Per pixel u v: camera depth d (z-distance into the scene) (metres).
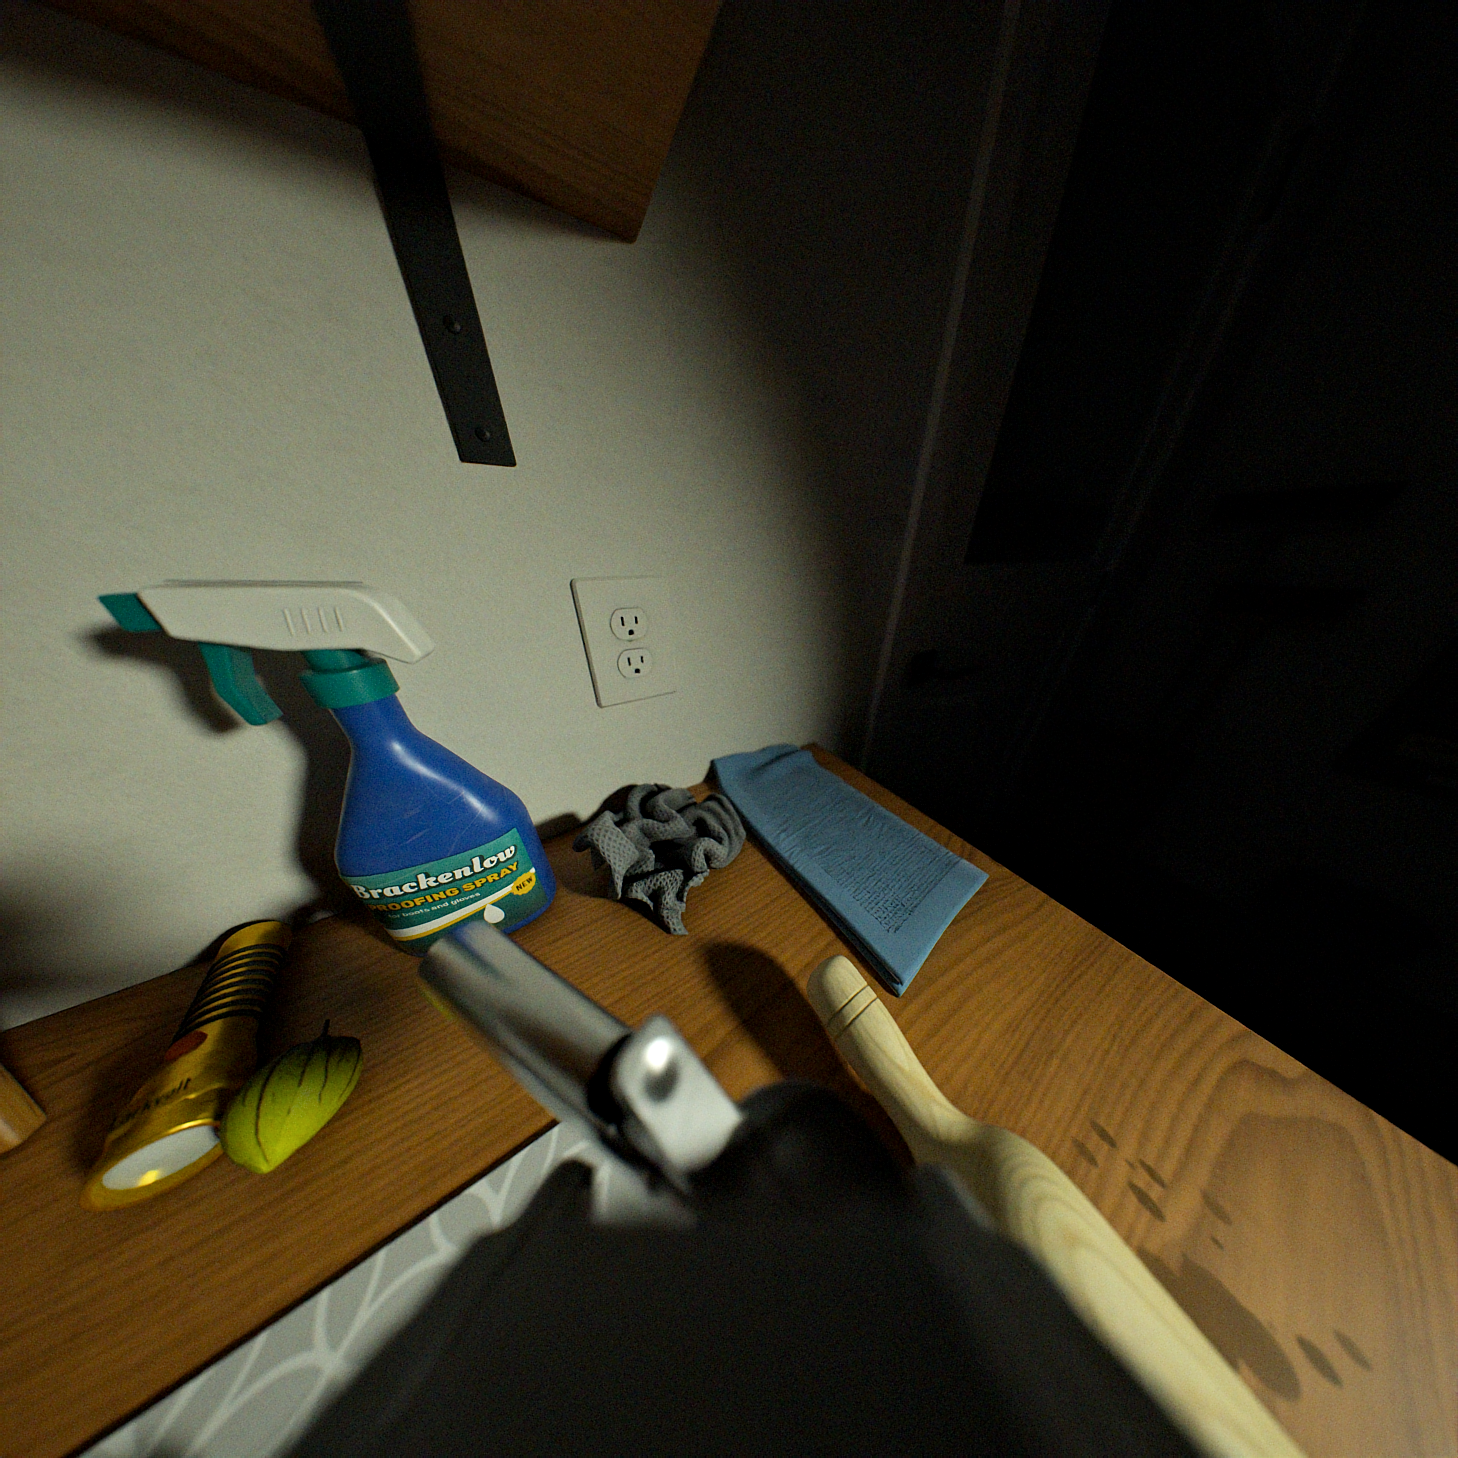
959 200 0.311
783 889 0.294
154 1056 0.196
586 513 0.259
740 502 0.317
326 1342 0.121
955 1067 0.190
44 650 0.165
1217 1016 0.208
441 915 0.226
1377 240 0.735
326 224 0.159
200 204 0.142
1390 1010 0.877
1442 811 0.820
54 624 0.163
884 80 0.246
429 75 0.136
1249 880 1.115
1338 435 0.827
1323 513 0.868
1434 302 0.703
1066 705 1.298
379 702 0.180
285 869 0.249
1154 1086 0.181
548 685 0.294
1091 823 1.318
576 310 0.213
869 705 0.570
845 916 0.261
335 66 0.132
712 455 0.289
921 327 0.343
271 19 0.119
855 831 0.343
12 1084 0.164
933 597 0.542
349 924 0.268
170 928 0.229
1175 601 1.119
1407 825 0.863
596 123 0.152
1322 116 0.567
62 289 0.135
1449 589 0.759
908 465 0.406
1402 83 0.674
